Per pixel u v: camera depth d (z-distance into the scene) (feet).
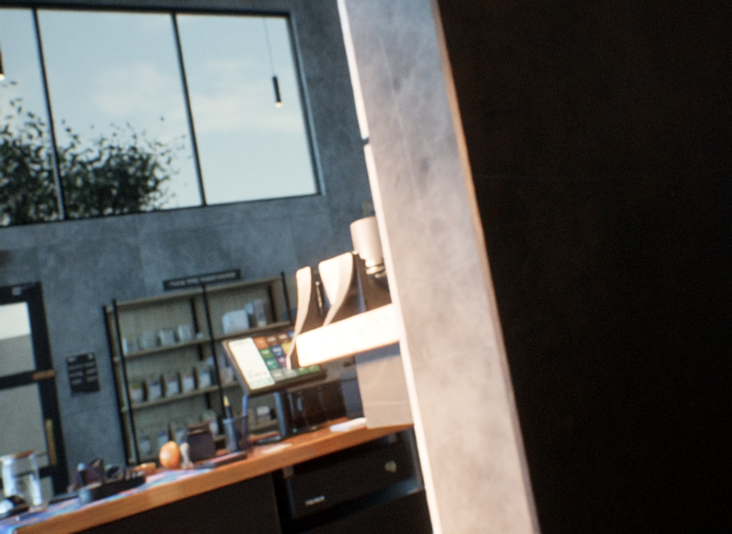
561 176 1.736
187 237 24.241
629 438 1.709
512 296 1.603
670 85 2.000
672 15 2.055
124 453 22.090
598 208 1.782
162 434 21.946
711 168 2.031
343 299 3.069
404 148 1.764
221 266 24.661
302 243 26.297
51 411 21.433
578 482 1.611
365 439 8.069
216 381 22.866
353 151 27.994
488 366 1.609
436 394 1.755
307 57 27.649
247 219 25.397
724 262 1.993
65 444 21.439
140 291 23.206
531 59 1.749
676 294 1.873
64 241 22.322
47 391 21.465
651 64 1.973
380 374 2.366
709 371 1.889
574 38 1.837
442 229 1.684
